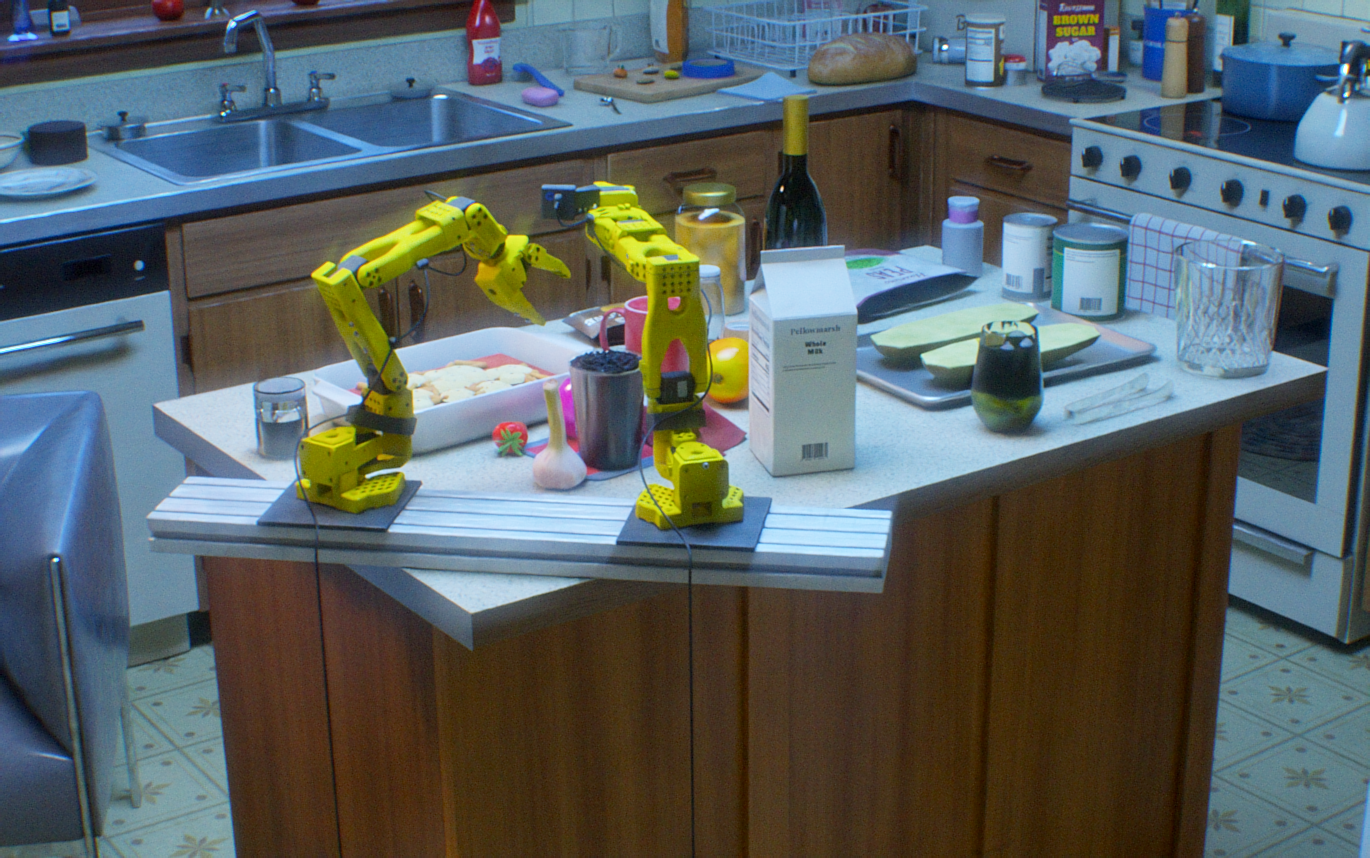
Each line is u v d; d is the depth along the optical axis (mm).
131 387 3863
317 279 2190
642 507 2186
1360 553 4027
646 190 4436
